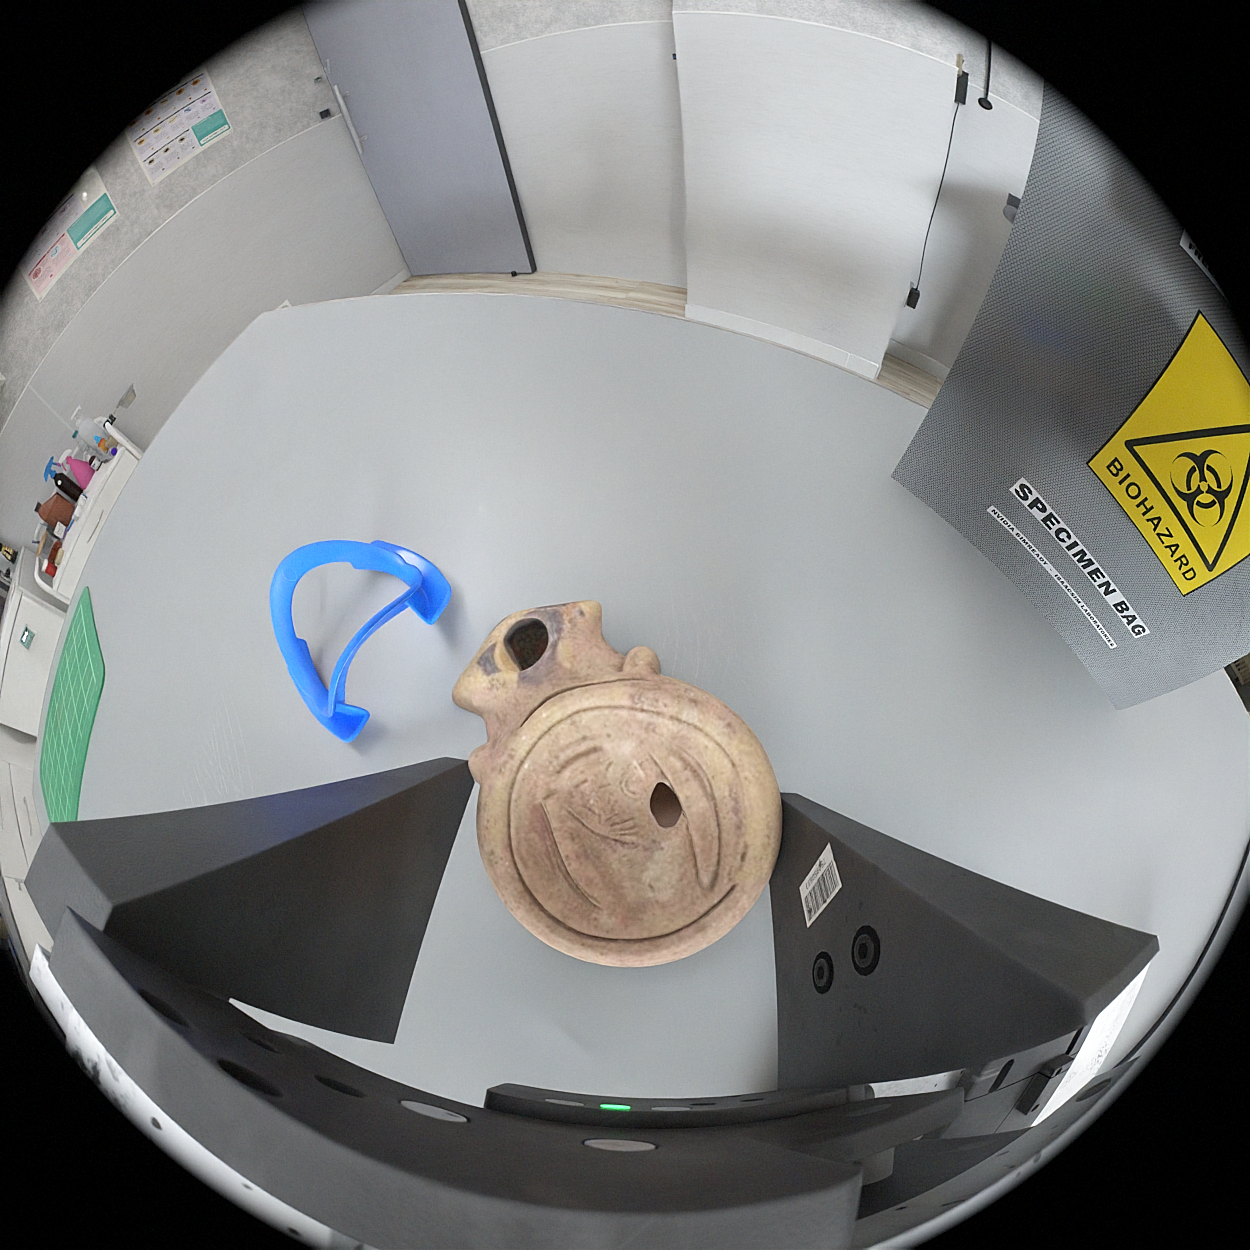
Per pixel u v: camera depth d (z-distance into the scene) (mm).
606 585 140
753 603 133
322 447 184
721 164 784
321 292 1508
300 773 129
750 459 152
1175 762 77
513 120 901
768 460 151
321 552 135
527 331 194
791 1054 51
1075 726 102
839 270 953
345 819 52
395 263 1780
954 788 105
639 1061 88
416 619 144
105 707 153
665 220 1233
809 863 74
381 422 183
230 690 144
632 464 155
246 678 144
